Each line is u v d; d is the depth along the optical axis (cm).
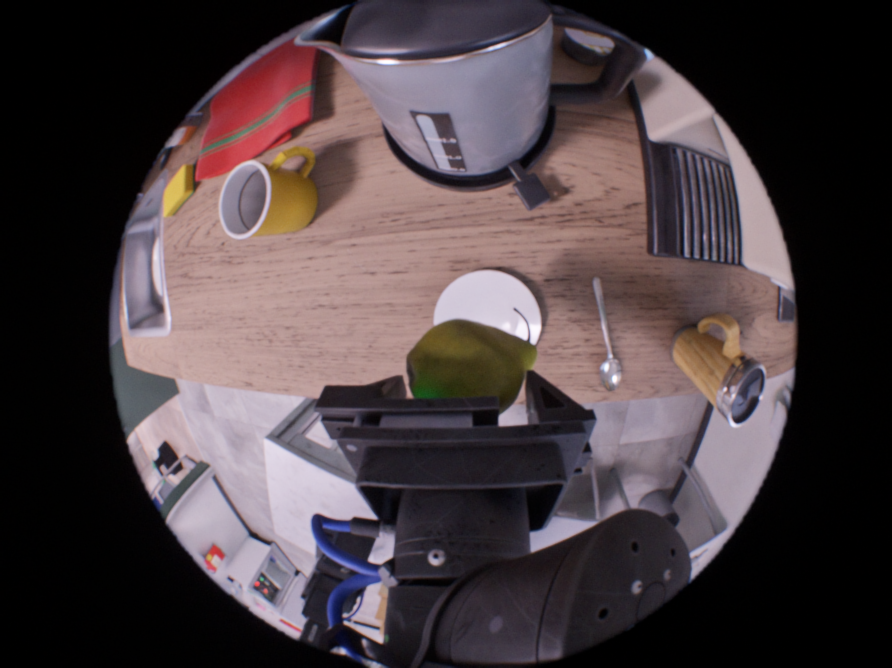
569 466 12.5
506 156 22.5
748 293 27.3
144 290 55.6
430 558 8.1
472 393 15.9
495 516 9.5
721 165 19.0
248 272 35.9
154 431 223.9
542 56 10.4
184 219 34.7
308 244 33.7
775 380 64.5
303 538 51.9
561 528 102.8
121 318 48.2
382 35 7.7
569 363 34.1
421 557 8.4
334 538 42.3
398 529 10.2
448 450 11.5
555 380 34.9
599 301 31.0
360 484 10.5
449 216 30.8
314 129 29.0
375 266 33.5
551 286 31.7
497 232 30.7
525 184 25.1
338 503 44.4
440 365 16.5
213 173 29.2
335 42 10.4
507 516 9.7
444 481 10.3
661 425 131.0
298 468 43.1
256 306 37.4
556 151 27.1
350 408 13.2
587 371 34.1
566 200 28.6
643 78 17.1
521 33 7.5
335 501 44.4
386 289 34.2
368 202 31.3
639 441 135.4
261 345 39.2
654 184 24.1
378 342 36.4
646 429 132.8
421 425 12.5
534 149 26.0
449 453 11.4
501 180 27.0
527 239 30.5
